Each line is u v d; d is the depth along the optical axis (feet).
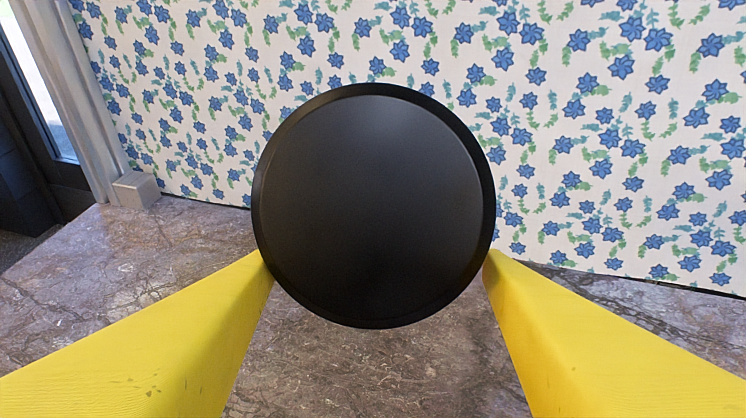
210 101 2.069
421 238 0.468
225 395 0.388
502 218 1.884
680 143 1.541
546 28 1.479
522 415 1.461
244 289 0.445
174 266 2.055
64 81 2.070
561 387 0.321
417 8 1.583
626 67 1.465
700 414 0.264
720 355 1.571
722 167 1.542
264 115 2.006
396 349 1.668
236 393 1.580
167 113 2.176
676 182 1.610
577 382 0.303
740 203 1.582
